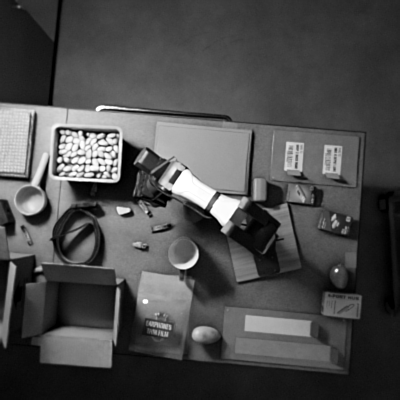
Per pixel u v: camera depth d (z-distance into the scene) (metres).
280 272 1.356
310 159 1.377
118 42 2.286
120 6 2.294
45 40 2.089
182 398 2.200
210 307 1.366
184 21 2.285
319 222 1.366
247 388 2.196
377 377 2.188
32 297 1.214
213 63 2.272
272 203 1.377
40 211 1.359
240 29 2.278
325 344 1.351
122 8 2.293
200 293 1.368
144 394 2.204
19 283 1.280
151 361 2.211
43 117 1.402
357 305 1.329
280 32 2.273
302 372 2.195
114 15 2.292
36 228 1.386
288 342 1.352
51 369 2.218
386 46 2.260
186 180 1.030
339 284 1.321
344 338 1.351
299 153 1.377
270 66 2.266
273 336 1.355
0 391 2.217
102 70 2.281
